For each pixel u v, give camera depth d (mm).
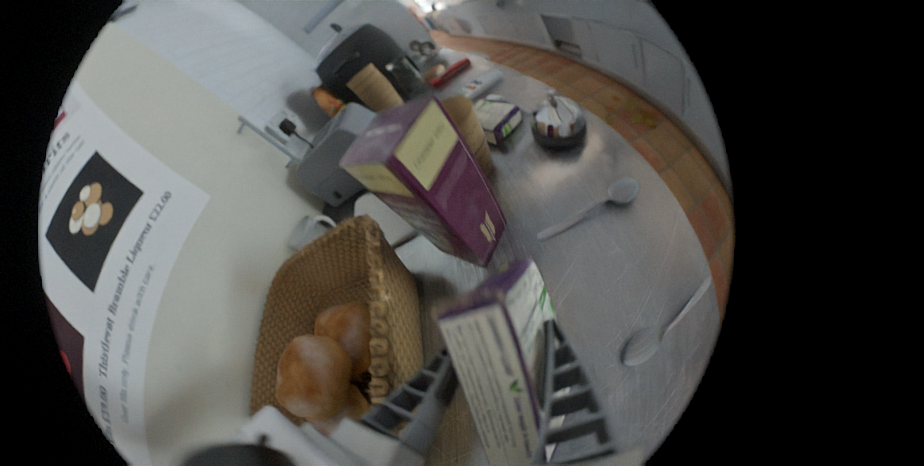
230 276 287
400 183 126
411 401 64
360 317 238
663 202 76
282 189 456
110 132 108
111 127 108
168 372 132
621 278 101
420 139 115
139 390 74
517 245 194
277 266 372
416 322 211
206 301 235
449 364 66
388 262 195
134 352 99
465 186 149
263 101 563
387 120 140
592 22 450
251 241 346
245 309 285
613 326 91
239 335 256
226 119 372
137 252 158
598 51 646
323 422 164
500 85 334
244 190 369
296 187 496
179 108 261
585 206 152
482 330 54
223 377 199
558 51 1222
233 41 497
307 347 185
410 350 176
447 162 132
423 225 190
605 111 787
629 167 118
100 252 94
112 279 106
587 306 117
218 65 420
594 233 136
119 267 123
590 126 168
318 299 357
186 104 277
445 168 132
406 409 62
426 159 121
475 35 2934
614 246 116
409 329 189
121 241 134
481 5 1711
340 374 172
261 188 407
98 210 97
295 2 698
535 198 200
